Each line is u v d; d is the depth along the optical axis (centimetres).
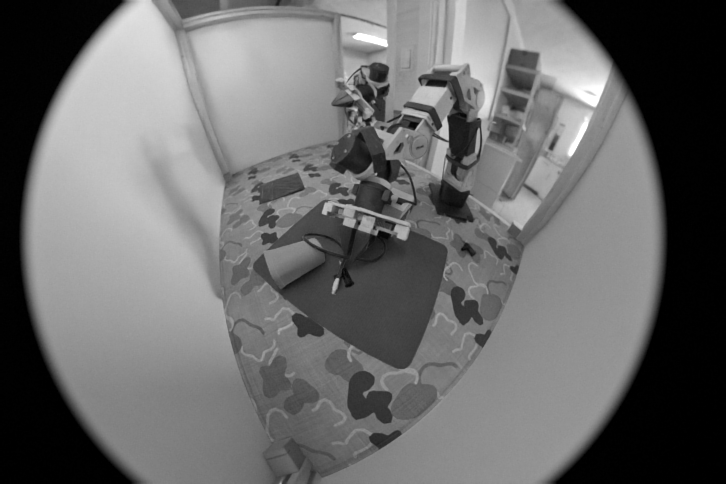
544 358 5.1
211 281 24.6
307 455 8.7
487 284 24.4
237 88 43.5
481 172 118.6
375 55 211.5
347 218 27.6
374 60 223.4
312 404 14.5
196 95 33.2
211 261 28.0
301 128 76.5
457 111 23.3
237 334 21.2
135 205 9.5
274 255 24.9
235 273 29.9
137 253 8.8
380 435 10.8
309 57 47.9
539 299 11.4
